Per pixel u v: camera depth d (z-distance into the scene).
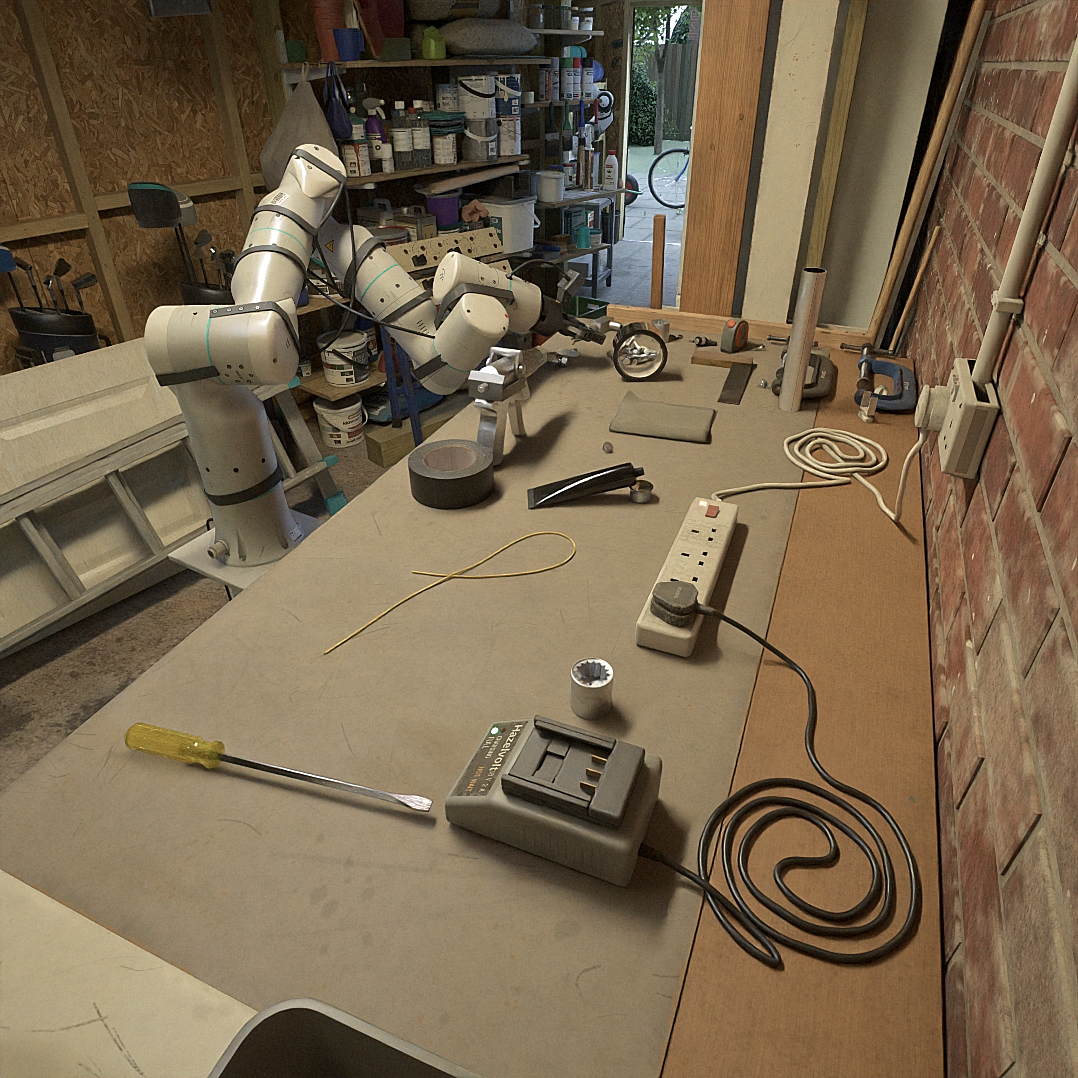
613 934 0.542
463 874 0.584
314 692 0.754
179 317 1.057
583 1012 0.496
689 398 1.388
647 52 14.915
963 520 0.803
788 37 1.580
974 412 0.739
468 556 0.957
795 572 0.922
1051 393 0.584
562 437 1.251
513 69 3.654
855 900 0.561
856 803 0.635
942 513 0.922
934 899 0.560
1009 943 0.421
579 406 1.360
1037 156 0.788
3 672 2.118
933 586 0.878
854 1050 0.474
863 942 0.534
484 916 0.554
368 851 0.601
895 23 1.609
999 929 0.446
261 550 1.245
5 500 2.060
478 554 0.960
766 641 0.814
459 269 1.302
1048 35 0.853
